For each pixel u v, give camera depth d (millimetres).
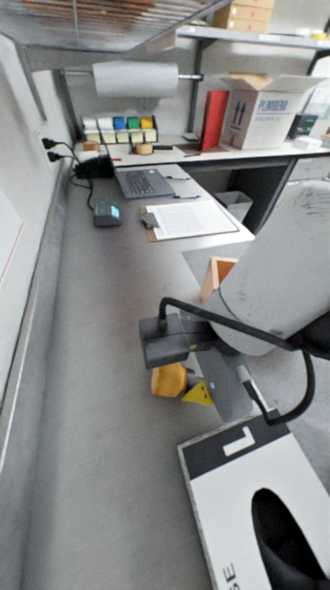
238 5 1017
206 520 159
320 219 98
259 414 214
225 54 1344
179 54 1277
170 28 316
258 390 292
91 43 499
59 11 259
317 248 101
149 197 753
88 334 348
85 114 1360
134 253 512
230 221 636
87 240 548
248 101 1173
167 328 169
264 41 1131
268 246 123
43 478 223
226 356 187
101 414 266
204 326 189
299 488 172
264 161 1313
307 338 139
